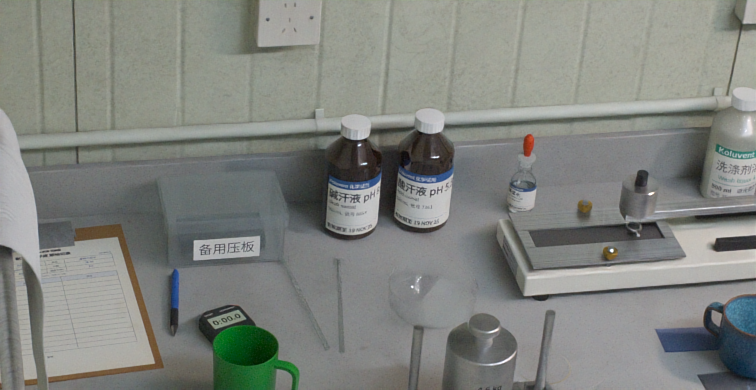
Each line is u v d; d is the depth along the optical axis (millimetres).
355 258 2533
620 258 2473
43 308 1417
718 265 2503
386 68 2583
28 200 1495
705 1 2630
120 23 2455
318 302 2445
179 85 2529
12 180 1474
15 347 1297
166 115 2551
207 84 2537
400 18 2541
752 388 2352
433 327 2416
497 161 2669
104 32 2458
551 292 2468
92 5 2432
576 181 2720
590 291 2504
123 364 2308
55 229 2515
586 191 2709
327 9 2509
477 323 2164
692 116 2742
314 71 2561
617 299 2493
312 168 2608
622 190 2485
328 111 2603
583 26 2612
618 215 2559
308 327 2399
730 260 2508
